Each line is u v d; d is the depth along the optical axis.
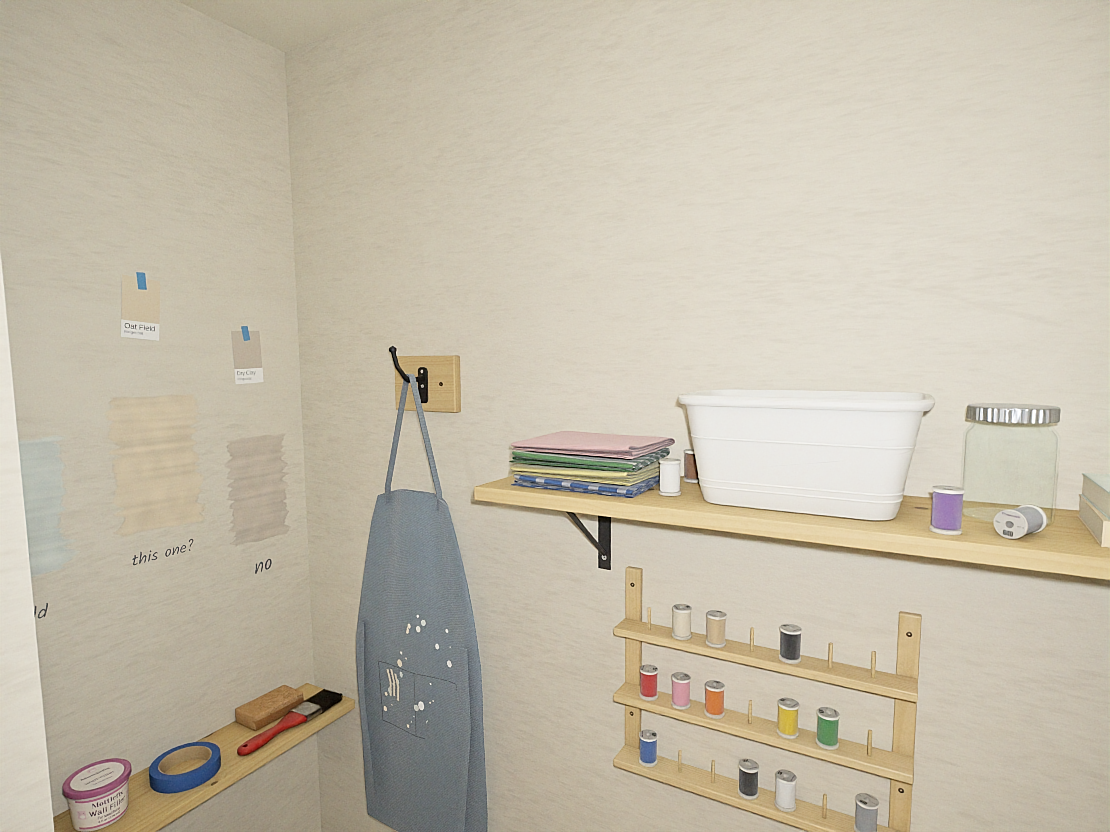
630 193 0.956
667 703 0.957
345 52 1.204
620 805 1.063
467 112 1.084
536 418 1.073
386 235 1.197
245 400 1.243
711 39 0.879
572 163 0.998
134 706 1.090
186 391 1.142
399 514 1.159
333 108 1.233
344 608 1.349
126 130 1.038
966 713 0.804
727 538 0.933
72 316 0.984
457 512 1.175
